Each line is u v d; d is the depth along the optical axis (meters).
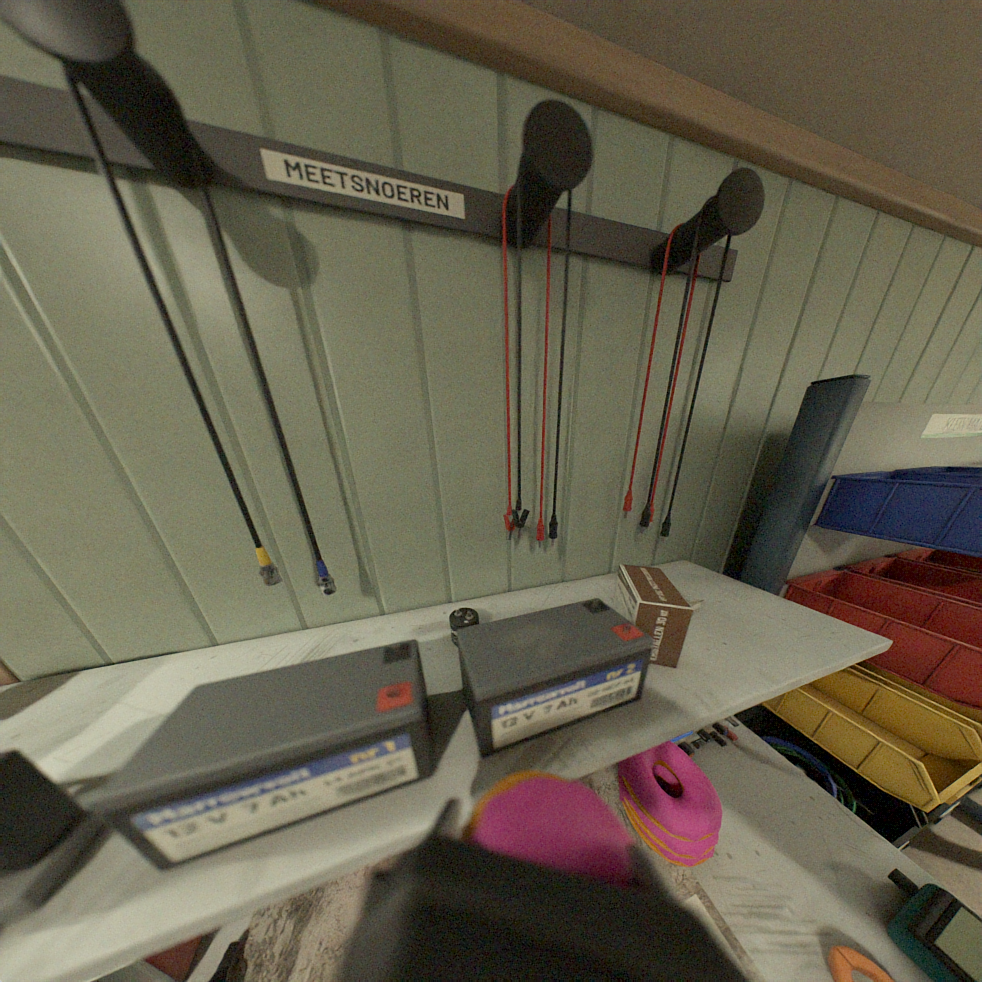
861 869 0.286
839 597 0.462
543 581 0.421
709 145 0.281
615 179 0.269
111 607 0.269
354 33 0.193
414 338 0.266
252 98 0.190
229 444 0.253
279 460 0.268
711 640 0.291
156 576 0.271
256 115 0.193
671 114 0.254
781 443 0.470
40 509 0.231
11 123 0.164
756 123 0.274
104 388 0.217
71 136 0.171
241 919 0.268
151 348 0.217
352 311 0.245
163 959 0.222
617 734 0.199
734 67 0.533
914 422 0.397
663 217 0.293
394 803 0.164
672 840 0.275
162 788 0.122
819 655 0.266
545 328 0.270
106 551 0.253
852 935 0.249
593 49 0.221
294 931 0.259
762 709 0.573
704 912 0.262
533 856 0.112
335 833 0.152
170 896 0.132
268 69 0.188
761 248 0.338
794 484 0.362
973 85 0.572
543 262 0.275
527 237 0.245
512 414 0.318
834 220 0.353
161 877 0.138
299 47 0.189
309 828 0.154
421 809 0.161
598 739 0.196
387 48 0.200
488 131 0.231
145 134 0.158
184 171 0.180
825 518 0.375
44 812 0.138
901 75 0.552
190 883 0.135
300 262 0.225
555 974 0.062
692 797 0.287
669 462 0.413
